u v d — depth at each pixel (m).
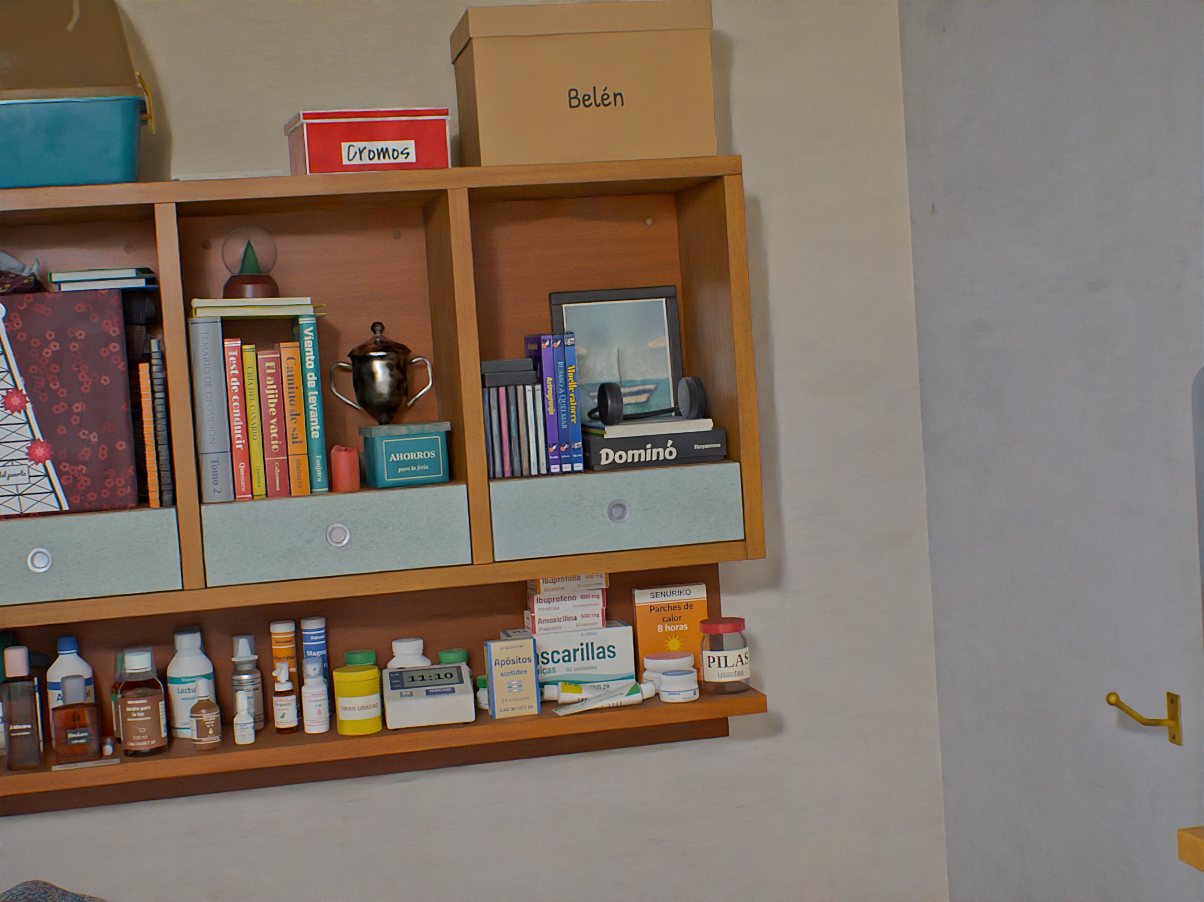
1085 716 2.521
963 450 2.848
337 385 2.805
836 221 2.960
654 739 2.910
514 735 2.651
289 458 2.578
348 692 2.624
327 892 2.836
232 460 2.616
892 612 3.003
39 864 2.748
